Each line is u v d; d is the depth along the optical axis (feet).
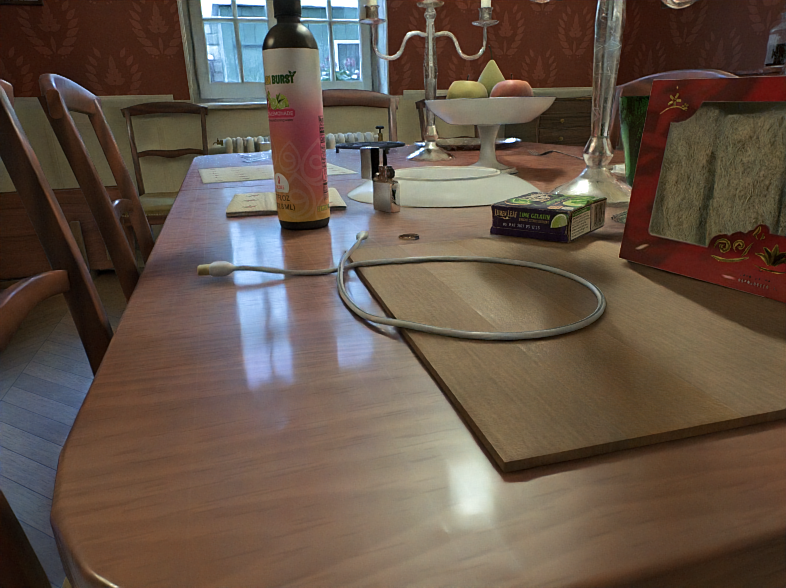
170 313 1.069
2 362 6.761
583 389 0.712
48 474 4.599
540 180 2.831
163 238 1.731
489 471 0.578
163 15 9.777
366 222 1.890
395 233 1.708
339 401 0.727
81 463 0.611
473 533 0.495
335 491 0.555
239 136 10.760
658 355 0.802
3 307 1.858
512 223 1.531
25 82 9.473
